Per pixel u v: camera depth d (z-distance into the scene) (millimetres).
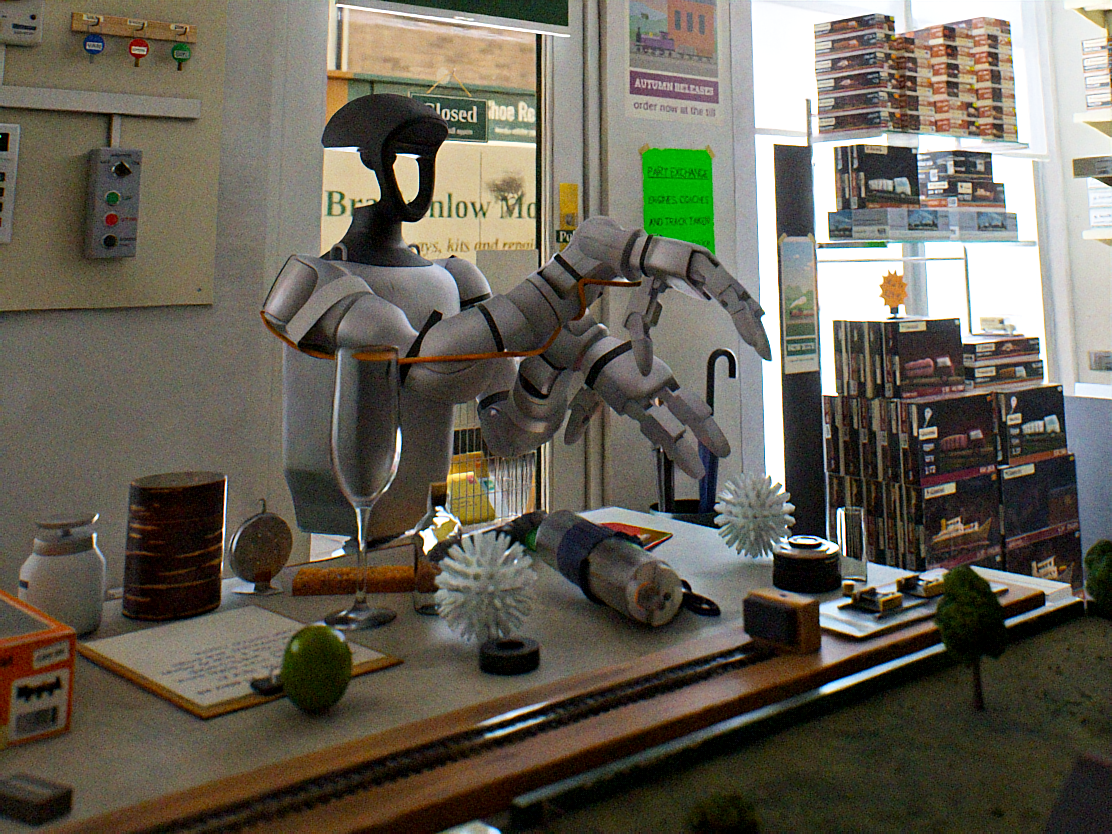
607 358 1290
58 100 2465
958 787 669
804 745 729
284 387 1327
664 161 3575
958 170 3990
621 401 1264
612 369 1281
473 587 918
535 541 1104
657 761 688
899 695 809
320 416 1301
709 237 3648
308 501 1315
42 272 2421
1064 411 3957
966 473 3570
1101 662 869
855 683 802
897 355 3573
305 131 2906
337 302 1229
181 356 2590
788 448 3594
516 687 836
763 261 3922
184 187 2630
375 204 1396
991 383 3836
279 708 803
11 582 2321
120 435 2487
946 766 697
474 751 681
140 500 1021
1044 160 4981
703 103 3716
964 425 3598
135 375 2524
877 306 4260
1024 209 4956
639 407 1257
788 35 4073
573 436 1342
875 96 3744
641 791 669
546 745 690
